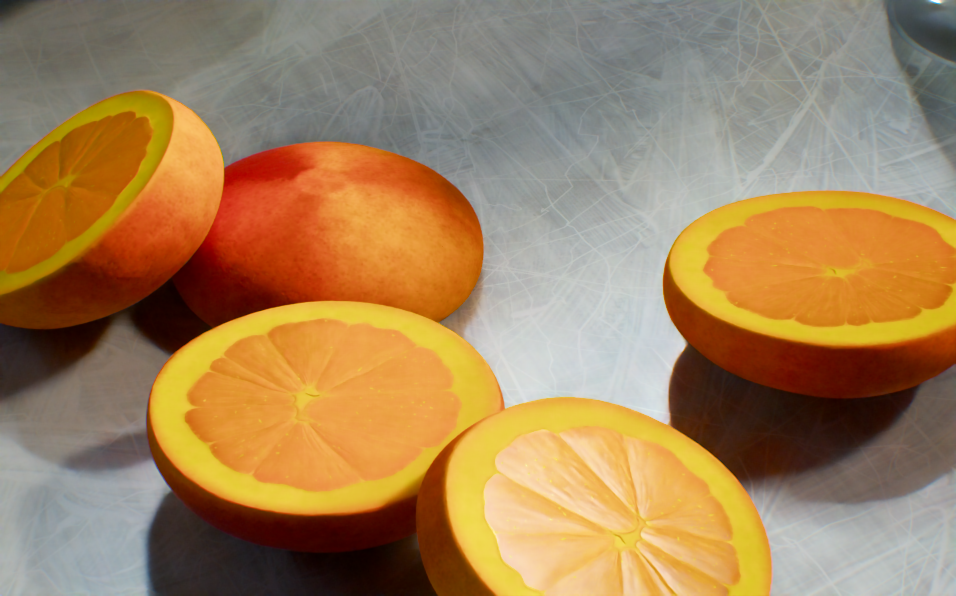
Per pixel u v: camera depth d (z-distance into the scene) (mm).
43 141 675
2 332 657
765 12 776
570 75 749
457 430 583
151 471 616
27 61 754
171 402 591
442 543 539
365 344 604
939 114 734
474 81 746
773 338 603
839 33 767
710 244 638
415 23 770
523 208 699
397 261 644
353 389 593
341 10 776
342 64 753
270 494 568
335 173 658
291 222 645
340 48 760
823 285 621
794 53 758
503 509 546
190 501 576
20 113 733
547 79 747
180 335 656
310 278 640
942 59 756
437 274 650
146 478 614
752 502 578
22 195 659
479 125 729
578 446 567
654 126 729
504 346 653
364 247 643
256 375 597
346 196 651
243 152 718
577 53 758
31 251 632
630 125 729
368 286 641
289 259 641
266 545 576
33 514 605
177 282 660
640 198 702
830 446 624
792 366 604
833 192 658
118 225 614
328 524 565
